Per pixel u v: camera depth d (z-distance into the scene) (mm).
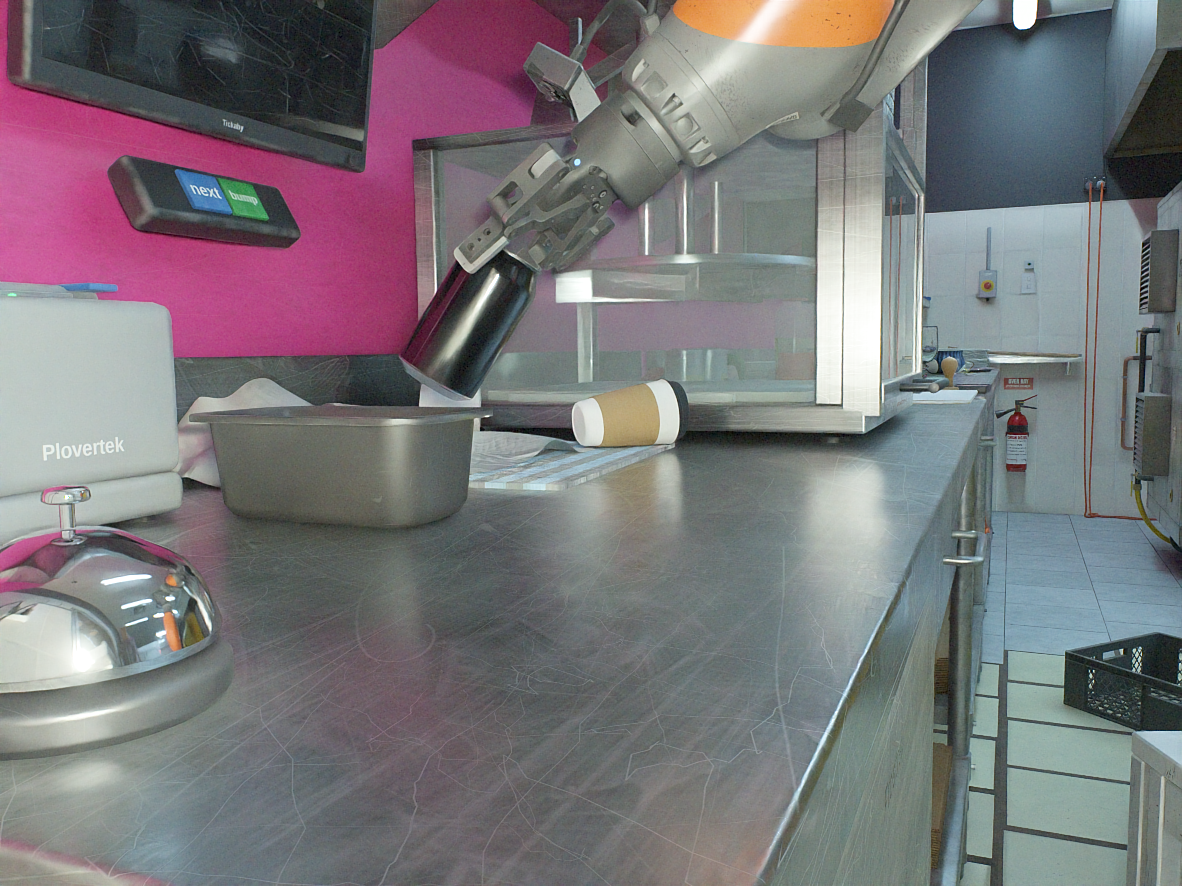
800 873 210
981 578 2862
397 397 1243
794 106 694
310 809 213
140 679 258
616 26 1741
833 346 982
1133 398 5549
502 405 1141
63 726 242
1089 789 2195
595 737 251
